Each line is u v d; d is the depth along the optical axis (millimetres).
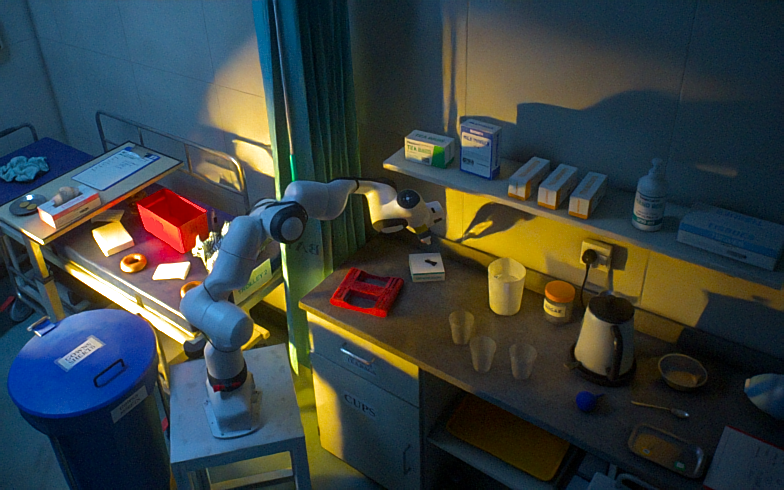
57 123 4128
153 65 3251
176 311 2494
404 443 2366
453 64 2161
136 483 2325
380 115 2454
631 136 1886
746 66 1629
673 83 1754
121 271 2729
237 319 1904
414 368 2158
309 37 2127
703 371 1917
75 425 2067
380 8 2251
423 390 2204
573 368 1970
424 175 2143
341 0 2227
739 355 1940
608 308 1907
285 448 2021
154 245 2863
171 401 2168
